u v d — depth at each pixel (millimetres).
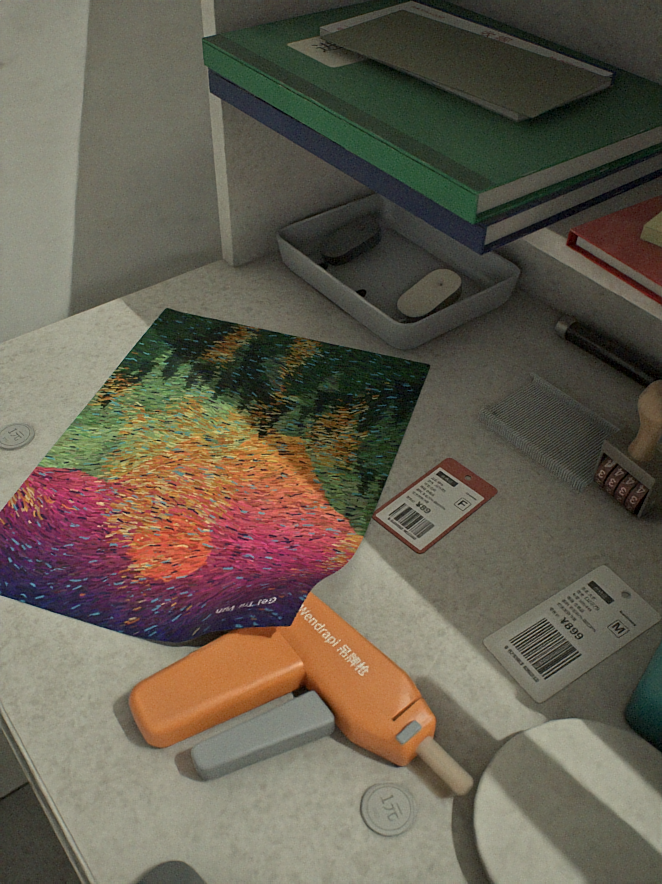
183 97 704
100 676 427
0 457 540
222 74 548
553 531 501
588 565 483
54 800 381
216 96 607
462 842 370
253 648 414
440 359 619
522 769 378
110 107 669
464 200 409
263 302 669
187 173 750
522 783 374
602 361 617
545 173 430
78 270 737
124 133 689
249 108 541
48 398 582
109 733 405
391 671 404
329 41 527
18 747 428
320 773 392
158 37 660
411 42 524
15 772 1116
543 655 439
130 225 744
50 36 608
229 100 557
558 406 577
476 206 405
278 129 524
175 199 758
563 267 642
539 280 669
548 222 446
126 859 363
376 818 376
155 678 402
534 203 429
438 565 482
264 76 508
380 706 391
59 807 379
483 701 420
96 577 471
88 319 650
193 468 534
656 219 420
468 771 394
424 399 587
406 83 496
